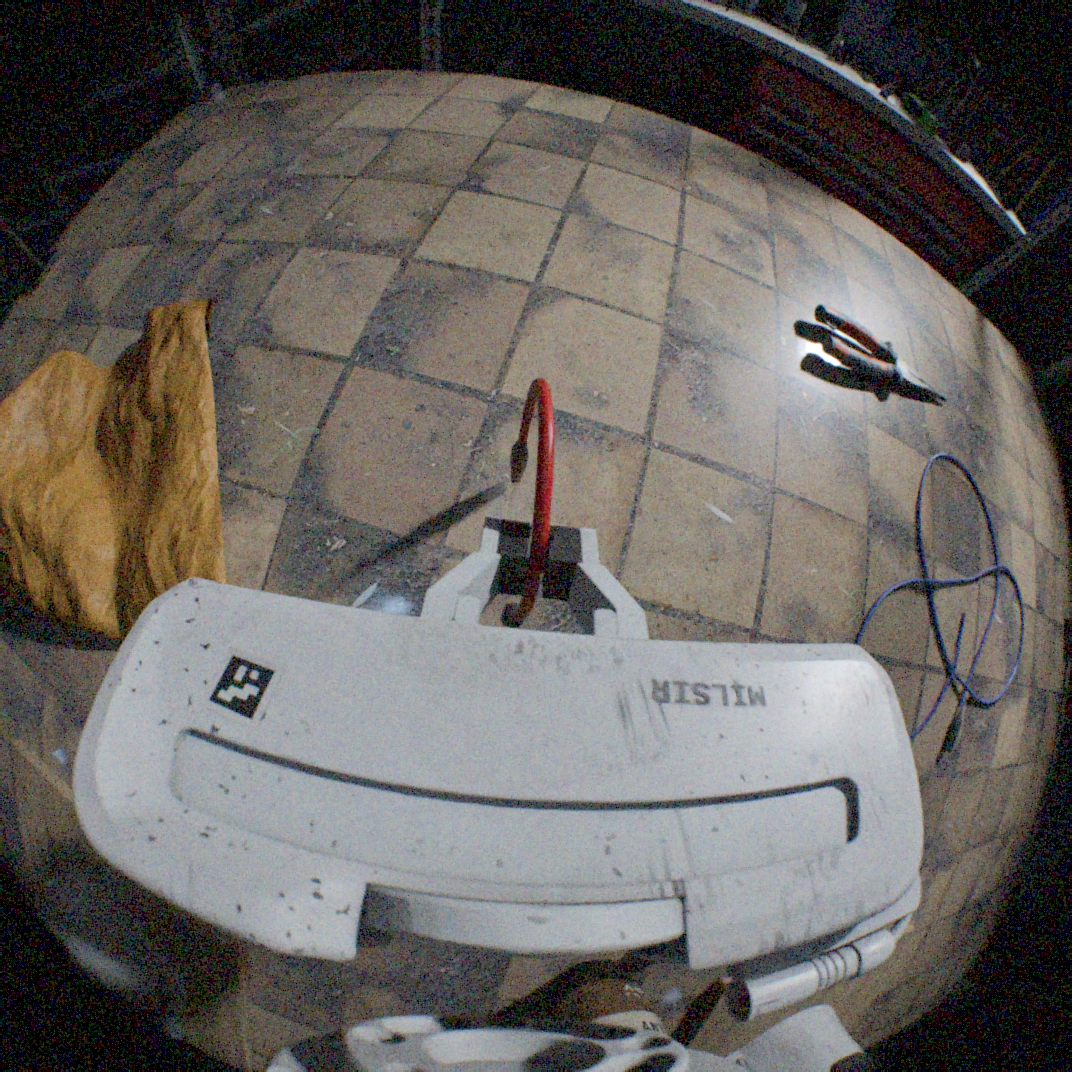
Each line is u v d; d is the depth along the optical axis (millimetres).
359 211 330
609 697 85
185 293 291
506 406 305
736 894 55
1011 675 332
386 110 378
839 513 328
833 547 320
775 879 57
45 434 205
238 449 272
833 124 434
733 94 522
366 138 359
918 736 297
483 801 68
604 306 336
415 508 281
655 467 310
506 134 382
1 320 969
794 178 453
